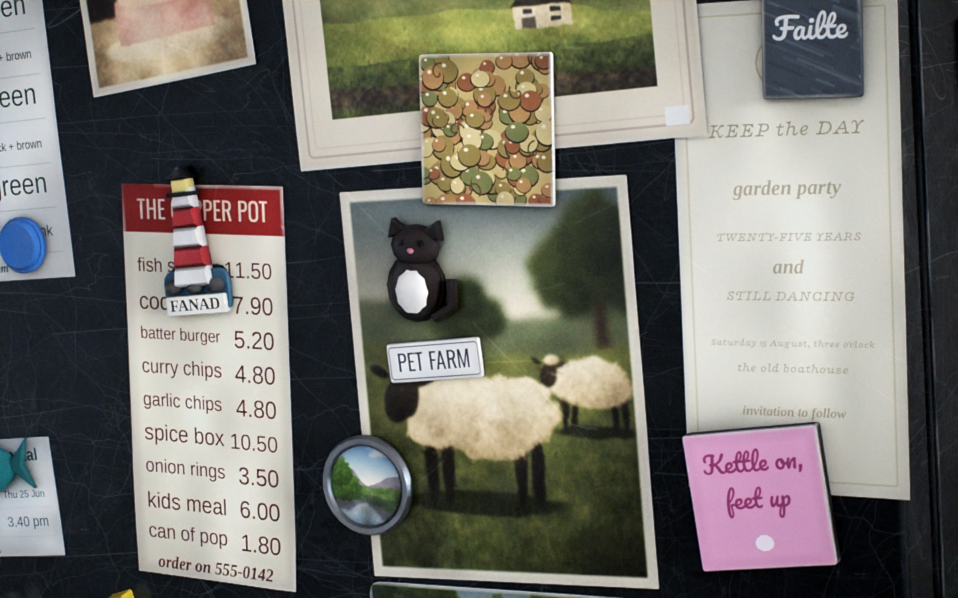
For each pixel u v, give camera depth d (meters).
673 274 0.832
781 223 0.806
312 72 0.900
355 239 0.902
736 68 0.806
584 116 0.840
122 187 0.961
